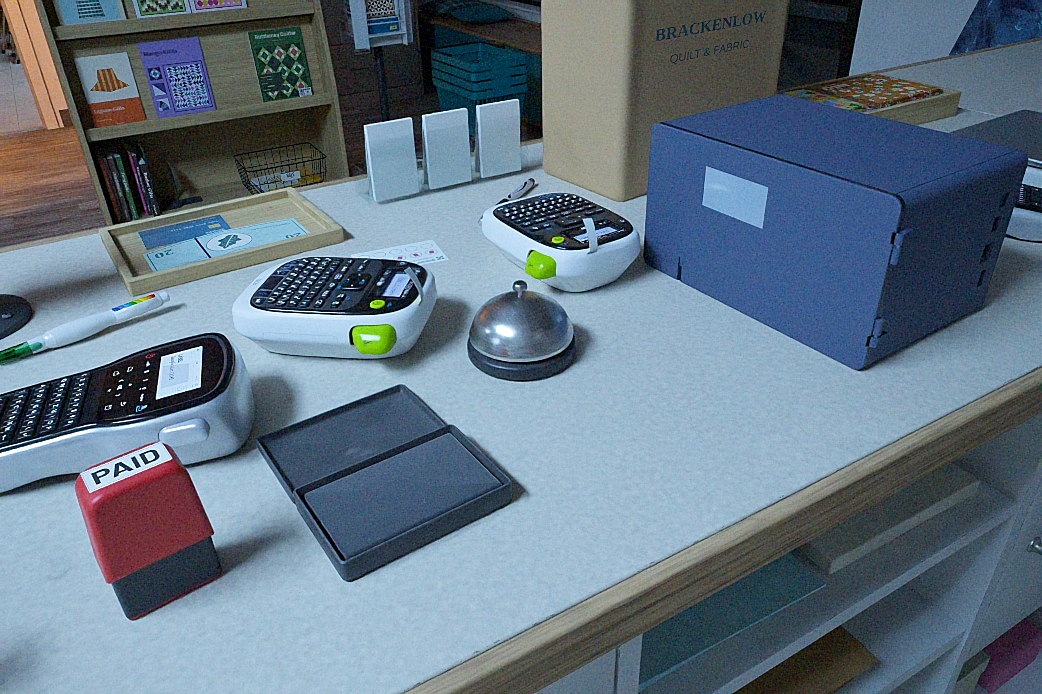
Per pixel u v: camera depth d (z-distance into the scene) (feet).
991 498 2.554
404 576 1.381
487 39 14.492
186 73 9.779
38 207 11.577
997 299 2.186
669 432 1.712
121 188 9.990
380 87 11.663
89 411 1.605
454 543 1.446
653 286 2.312
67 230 10.771
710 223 2.150
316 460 1.647
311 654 1.247
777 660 2.100
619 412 1.780
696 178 2.142
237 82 10.129
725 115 2.253
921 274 1.843
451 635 1.271
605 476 1.594
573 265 2.178
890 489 1.673
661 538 1.442
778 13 2.996
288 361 2.008
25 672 1.233
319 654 1.247
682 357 1.973
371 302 1.920
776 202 1.939
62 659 1.252
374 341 1.866
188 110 9.911
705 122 2.197
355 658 1.239
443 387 1.887
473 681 1.205
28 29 14.455
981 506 2.524
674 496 1.538
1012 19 6.820
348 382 1.917
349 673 1.216
